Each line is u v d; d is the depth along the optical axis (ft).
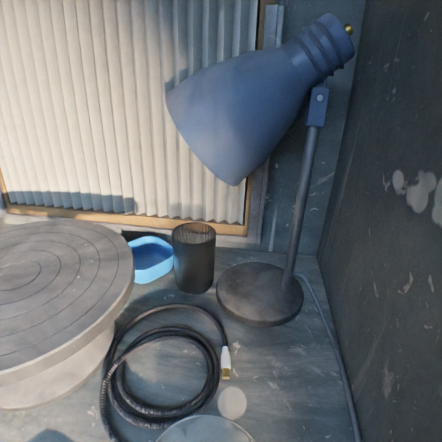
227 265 1.933
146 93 1.673
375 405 0.930
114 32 1.533
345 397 1.145
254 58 1.053
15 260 1.235
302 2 1.376
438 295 0.683
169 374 1.230
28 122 1.828
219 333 1.437
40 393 1.080
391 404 0.830
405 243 0.872
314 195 1.847
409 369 0.766
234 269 1.813
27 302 1.017
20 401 1.047
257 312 1.498
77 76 1.658
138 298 1.635
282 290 1.635
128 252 1.321
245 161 1.158
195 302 1.623
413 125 0.868
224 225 1.944
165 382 1.196
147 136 1.784
